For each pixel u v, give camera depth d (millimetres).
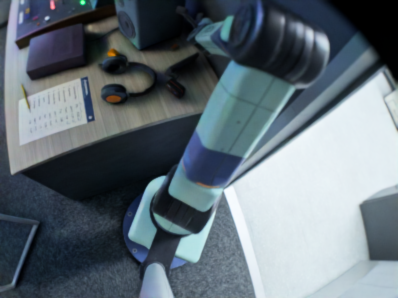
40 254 1495
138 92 816
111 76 826
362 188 1536
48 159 799
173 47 825
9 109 818
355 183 1541
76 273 1482
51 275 1480
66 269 1485
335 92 381
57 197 1536
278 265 1478
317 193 1532
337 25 240
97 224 1516
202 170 386
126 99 786
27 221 1347
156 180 740
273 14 157
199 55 838
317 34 164
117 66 793
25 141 799
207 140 337
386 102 1597
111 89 734
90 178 1189
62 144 796
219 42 319
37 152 794
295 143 1575
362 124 1609
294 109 498
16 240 1506
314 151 1569
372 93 1664
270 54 190
